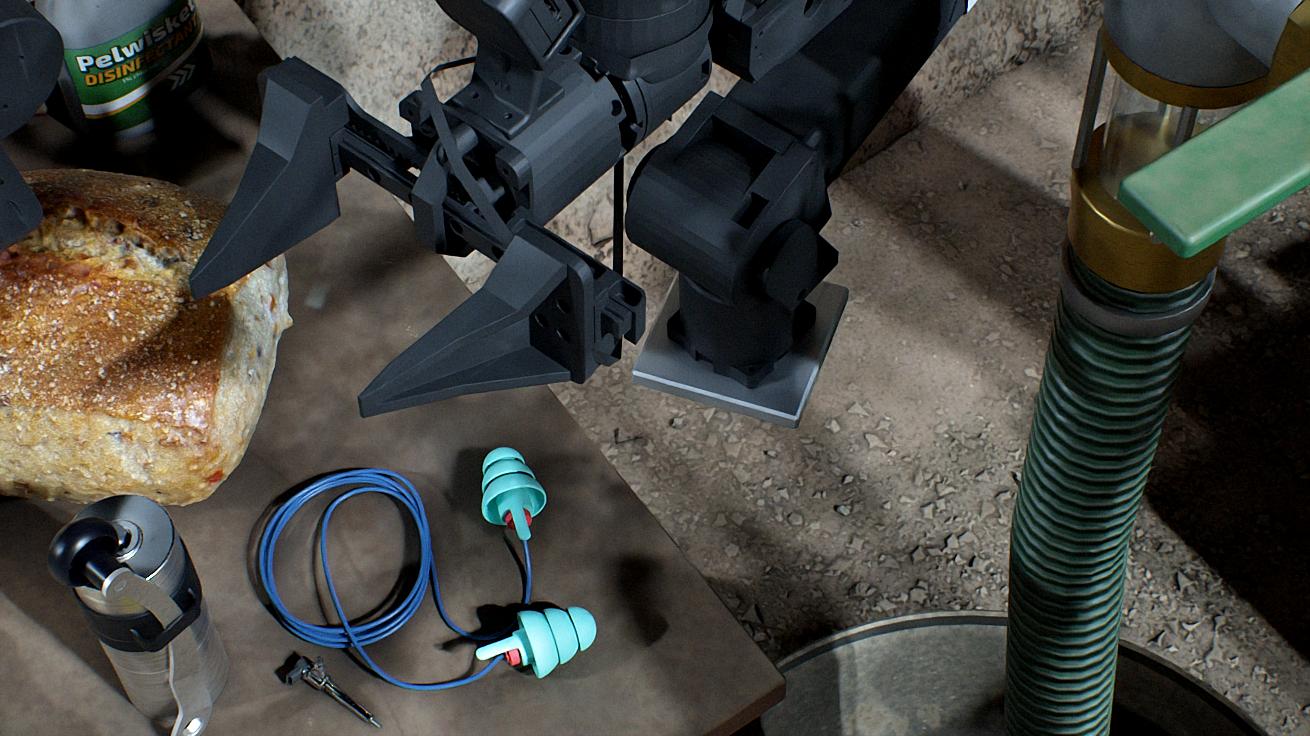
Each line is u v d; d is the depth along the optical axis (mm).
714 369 1005
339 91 738
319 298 1054
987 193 2089
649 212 914
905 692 1500
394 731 910
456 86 1898
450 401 1014
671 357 1014
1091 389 943
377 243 1075
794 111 918
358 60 1853
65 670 931
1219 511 1863
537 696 918
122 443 932
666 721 910
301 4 1810
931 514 1867
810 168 906
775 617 1807
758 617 1807
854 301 2010
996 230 2061
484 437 1001
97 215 957
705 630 936
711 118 921
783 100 921
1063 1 2192
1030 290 2015
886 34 927
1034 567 1079
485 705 916
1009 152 2121
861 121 940
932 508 1870
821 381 1954
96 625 851
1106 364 926
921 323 1993
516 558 961
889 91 949
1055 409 976
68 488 947
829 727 1505
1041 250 2044
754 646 931
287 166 728
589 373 721
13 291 929
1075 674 1136
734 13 768
